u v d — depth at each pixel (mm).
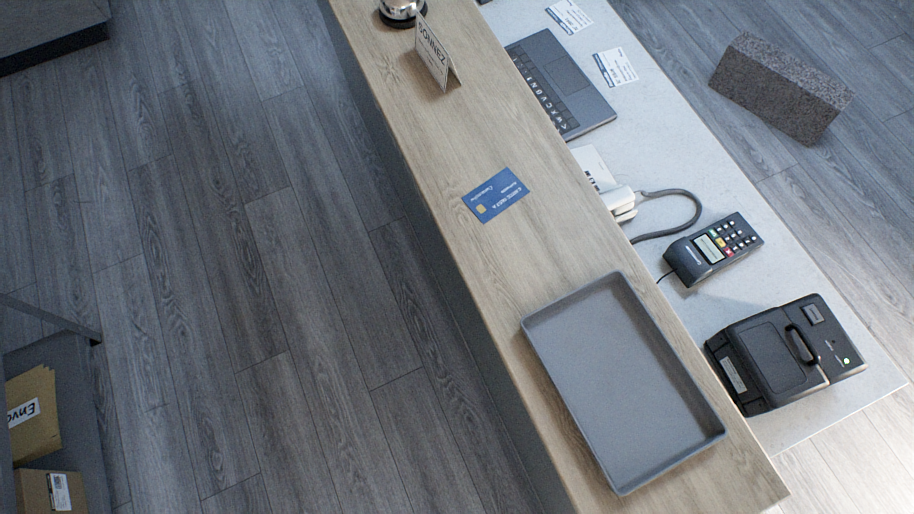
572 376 677
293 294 1877
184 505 1624
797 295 1025
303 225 1983
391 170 1630
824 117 1872
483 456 1636
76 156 2160
